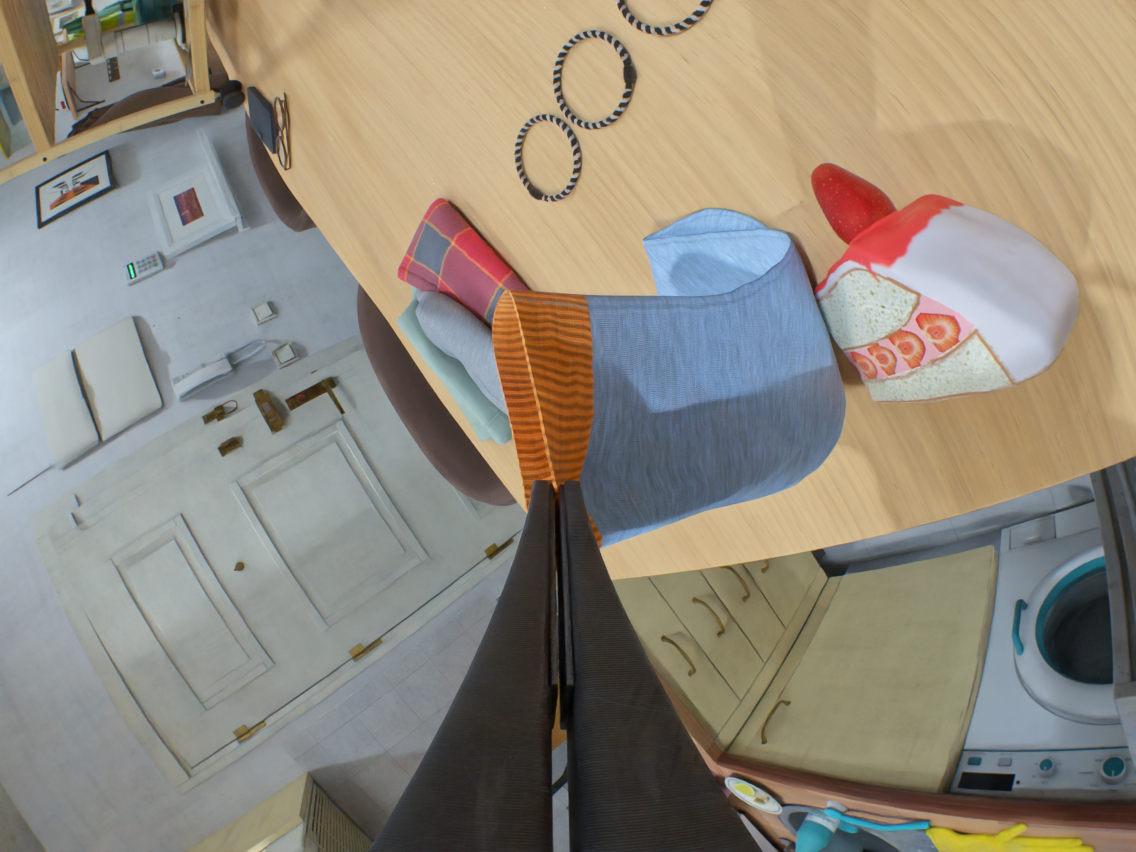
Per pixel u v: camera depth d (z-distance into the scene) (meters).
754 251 0.199
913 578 1.015
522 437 0.119
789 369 0.161
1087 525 0.647
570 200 0.269
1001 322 0.091
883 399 0.175
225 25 0.587
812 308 0.168
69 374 1.014
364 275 0.565
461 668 1.316
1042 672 0.483
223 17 0.580
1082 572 0.563
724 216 0.203
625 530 0.118
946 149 0.118
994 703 0.551
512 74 0.245
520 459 0.116
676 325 0.139
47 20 0.392
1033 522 0.823
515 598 0.071
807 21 0.128
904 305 0.122
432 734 1.192
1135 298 0.082
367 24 0.311
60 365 1.007
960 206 0.120
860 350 0.169
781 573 1.245
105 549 0.907
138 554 0.960
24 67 0.285
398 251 0.464
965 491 0.169
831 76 0.135
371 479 1.381
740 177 0.189
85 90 1.302
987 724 0.527
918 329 0.122
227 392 1.305
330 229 0.586
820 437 0.179
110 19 1.323
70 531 0.857
